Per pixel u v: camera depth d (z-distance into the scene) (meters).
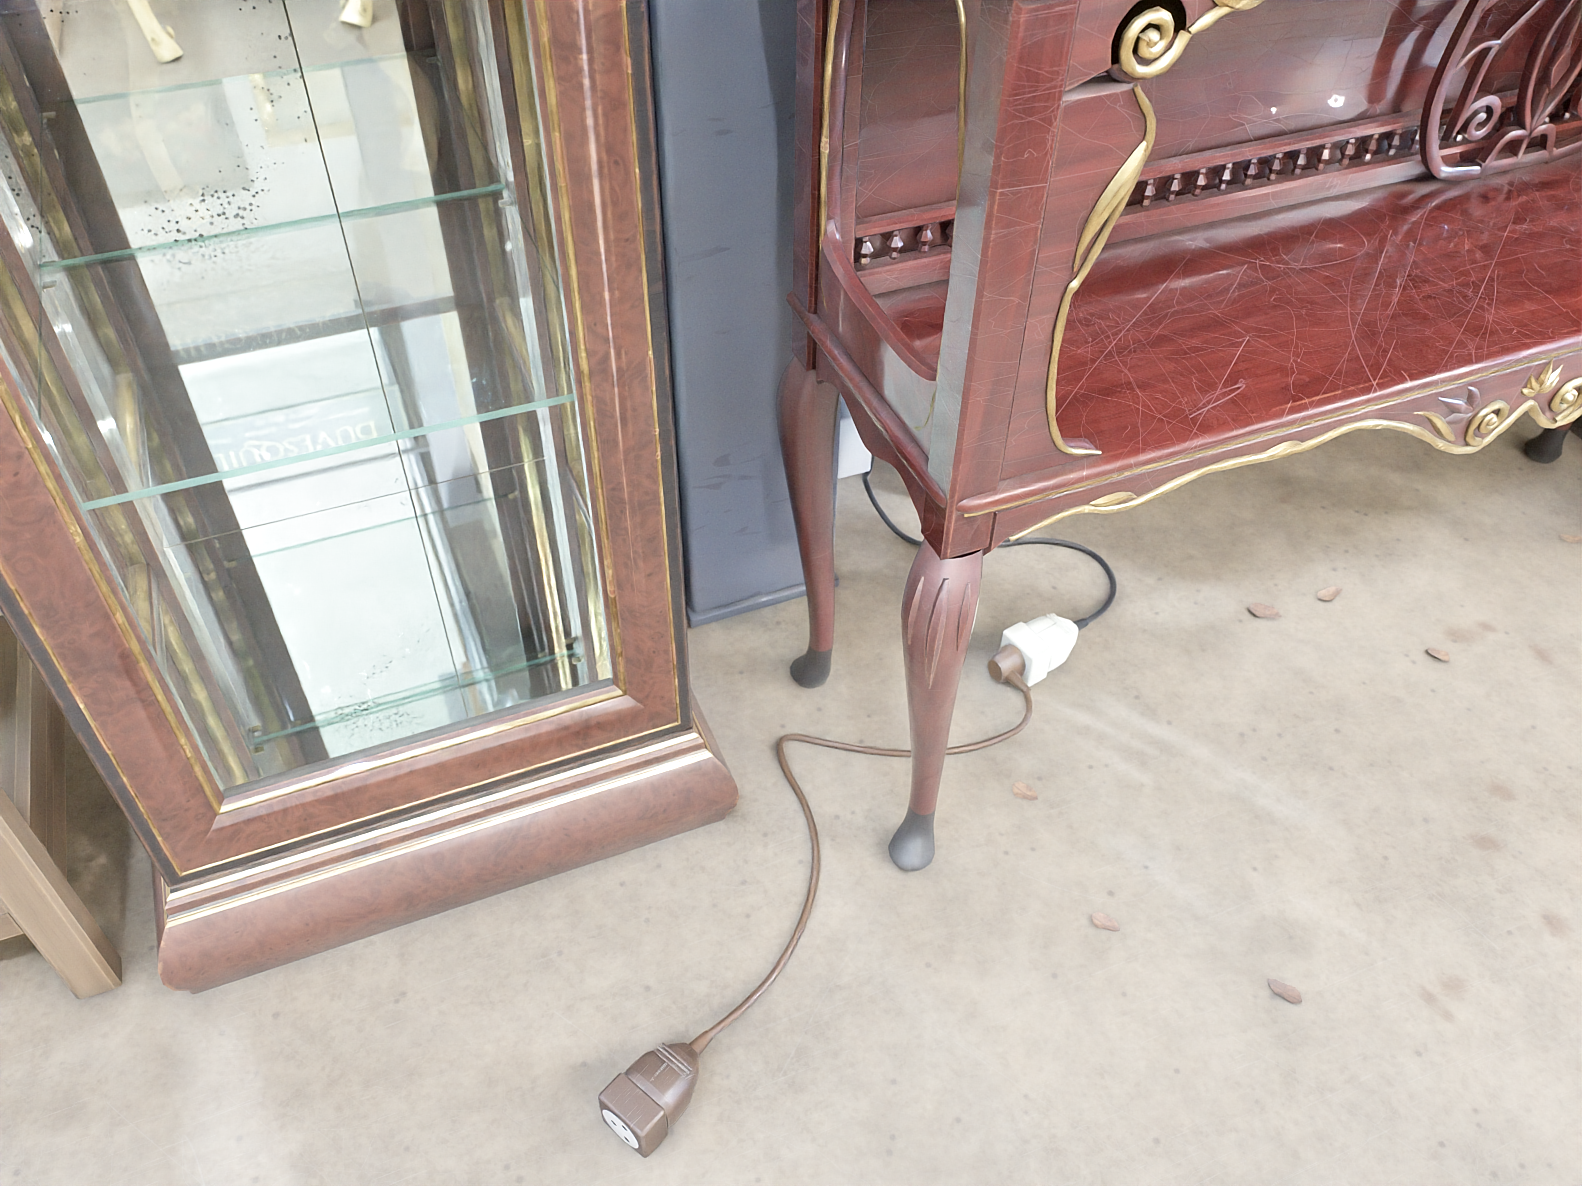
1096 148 0.634
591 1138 0.898
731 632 1.245
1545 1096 0.928
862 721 1.168
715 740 1.073
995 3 0.575
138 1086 0.919
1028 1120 0.911
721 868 1.055
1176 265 0.957
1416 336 0.894
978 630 1.251
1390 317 0.911
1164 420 0.821
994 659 1.182
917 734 0.935
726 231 0.971
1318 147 1.016
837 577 1.284
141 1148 0.889
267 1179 0.875
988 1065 0.939
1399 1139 0.904
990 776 1.126
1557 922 1.030
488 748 0.946
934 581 0.803
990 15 0.581
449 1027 0.954
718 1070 0.934
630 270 0.717
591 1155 0.889
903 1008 0.970
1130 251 0.971
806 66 0.792
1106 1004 0.974
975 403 0.714
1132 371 0.859
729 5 0.856
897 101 0.842
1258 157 0.982
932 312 0.907
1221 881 1.053
